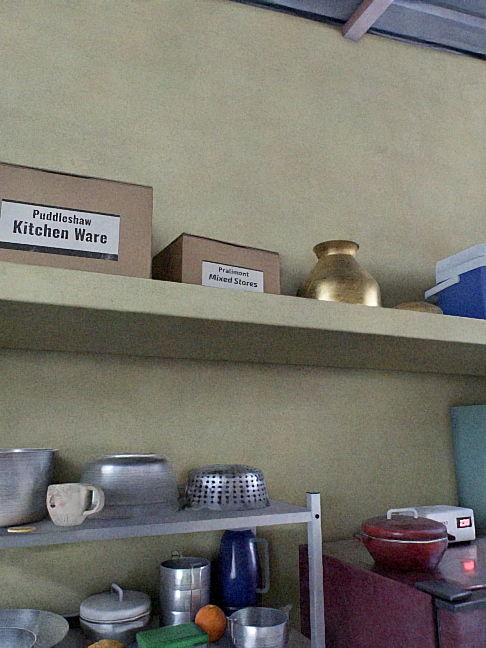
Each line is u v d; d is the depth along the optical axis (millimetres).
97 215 1154
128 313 967
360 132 2061
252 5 1977
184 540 1451
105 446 1411
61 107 1550
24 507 1047
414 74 2272
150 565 1399
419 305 1633
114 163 1587
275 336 1206
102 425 1419
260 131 1850
